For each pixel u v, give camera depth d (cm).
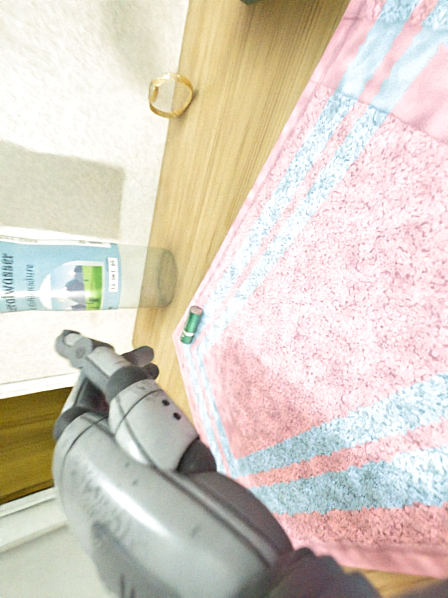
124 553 7.5
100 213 39.8
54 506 103.9
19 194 34.0
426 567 10.5
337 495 14.0
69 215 38.0
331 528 14.3
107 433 9.9
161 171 39.1
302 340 15.8
